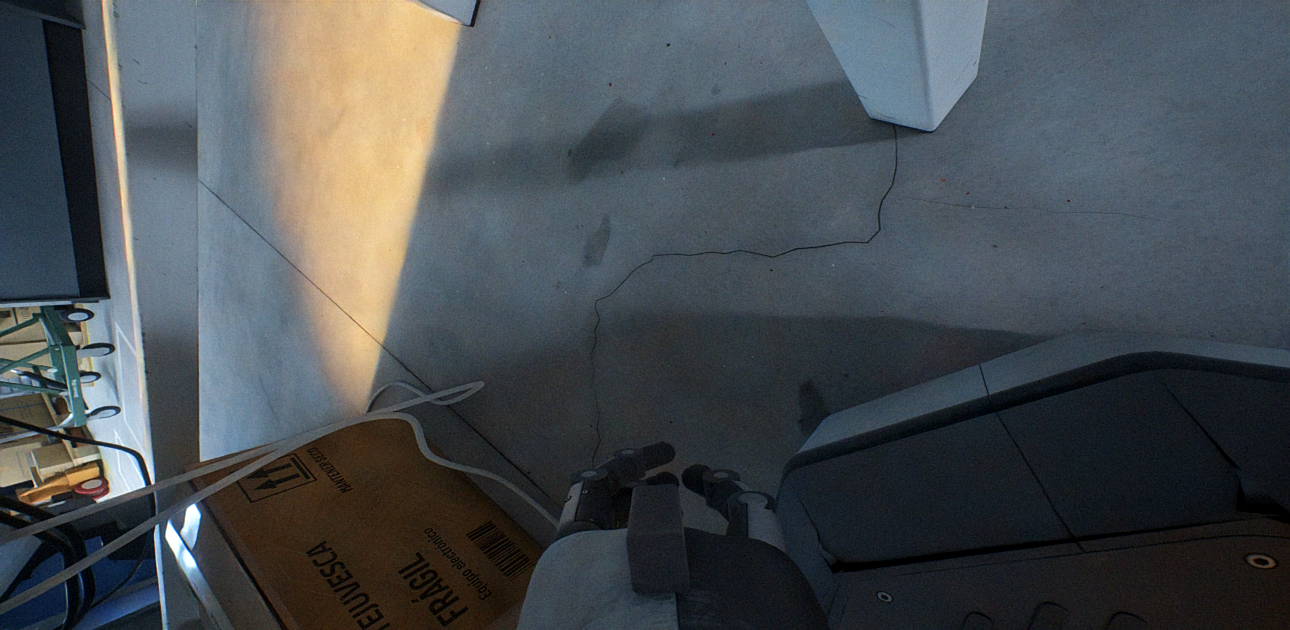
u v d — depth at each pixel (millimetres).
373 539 725
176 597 1033
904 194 424
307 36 916
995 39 370
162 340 665
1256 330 326
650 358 614
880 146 427
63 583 2171
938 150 404
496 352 786
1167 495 184
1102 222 357
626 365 639
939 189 409
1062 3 346
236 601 649
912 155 415
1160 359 227
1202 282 335
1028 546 208
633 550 114
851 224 453
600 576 127
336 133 927
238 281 1376
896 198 428
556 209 653
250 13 1023
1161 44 324
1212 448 187
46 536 697
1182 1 315
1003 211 388
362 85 848
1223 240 326
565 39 590
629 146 570
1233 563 173
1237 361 218
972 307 413
